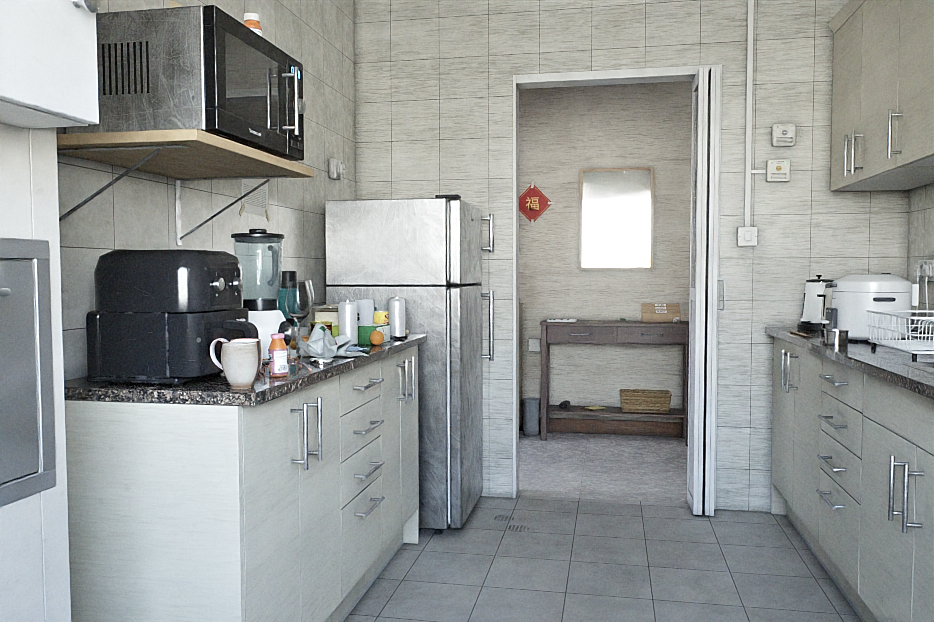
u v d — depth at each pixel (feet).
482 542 10.401
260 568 5.682
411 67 12.396
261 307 6.925
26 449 3.831
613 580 9.109
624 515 11.538
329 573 7.083
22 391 3.802
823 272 11.362
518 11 12.022
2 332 3.674
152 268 5.484
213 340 5.669
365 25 12.507
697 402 11.389
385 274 10.563
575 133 17.162
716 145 11.151
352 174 12.498
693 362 11.729
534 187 17.396
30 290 3.849
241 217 8.764
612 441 16.574
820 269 11.368
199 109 5.555
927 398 5.918
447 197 10.356
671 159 16.794
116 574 5.567
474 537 10.597
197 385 5.643
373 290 10.608
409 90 12.422
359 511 7.919
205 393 5.356
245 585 5.454
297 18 10.277
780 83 11.341
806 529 10.357
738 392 11.682
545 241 17.414
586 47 11.851
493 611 8.285
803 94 11.289
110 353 5.583
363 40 12.526
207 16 5.506
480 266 11.915
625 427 17.245
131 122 5.664
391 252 10.531
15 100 3.209
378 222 10.544
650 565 9.572
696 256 11.299
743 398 11.672
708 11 11.483
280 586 6.030
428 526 10.631
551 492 12.751
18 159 3.774
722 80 11.495
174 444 5.422
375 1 12.454
